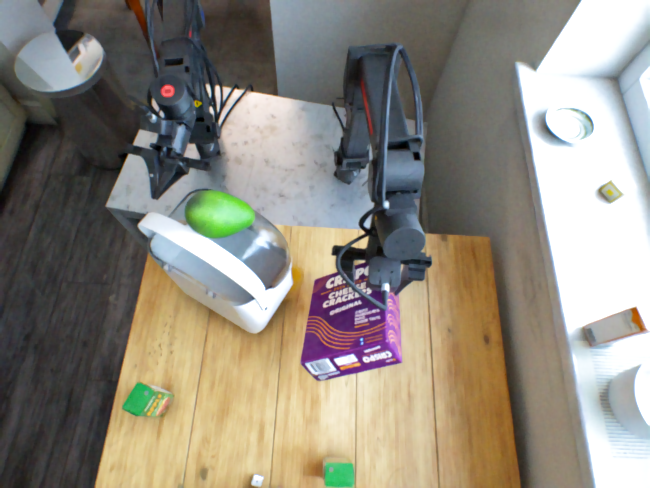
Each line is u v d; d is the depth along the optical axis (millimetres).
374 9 1352
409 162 582
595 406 611
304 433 796
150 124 730
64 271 1659
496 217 1024
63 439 1426
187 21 858
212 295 649
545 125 815
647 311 546
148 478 755
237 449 780
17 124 1779
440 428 812
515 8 982
